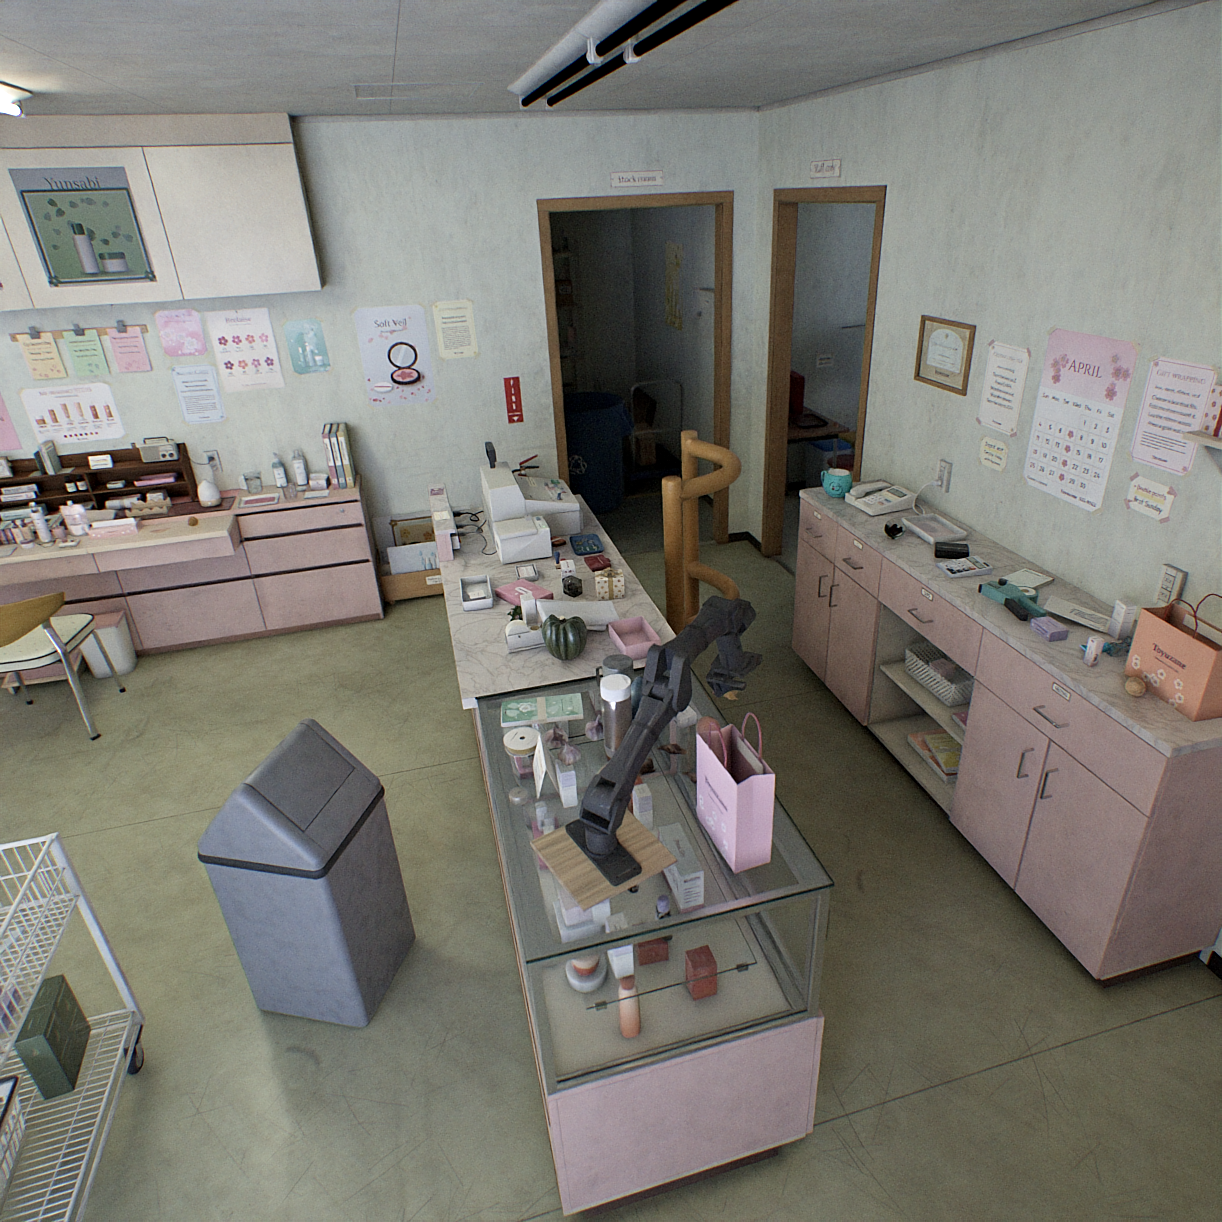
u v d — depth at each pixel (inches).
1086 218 96.14
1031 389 108.88
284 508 168.83
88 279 146.67
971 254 116.04
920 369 131.72
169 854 119.21
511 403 184.31
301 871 81.40
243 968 91.83
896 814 120.92
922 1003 92.98
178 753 141.34
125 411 164.12
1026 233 105.47
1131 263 91.25
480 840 119.47
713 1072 68.93
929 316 126.58
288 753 85.09
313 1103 85.34
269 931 87.45
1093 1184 75.88
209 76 102.52
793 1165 78.16
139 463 165.25
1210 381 84.34
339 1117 83.93
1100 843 87.06
